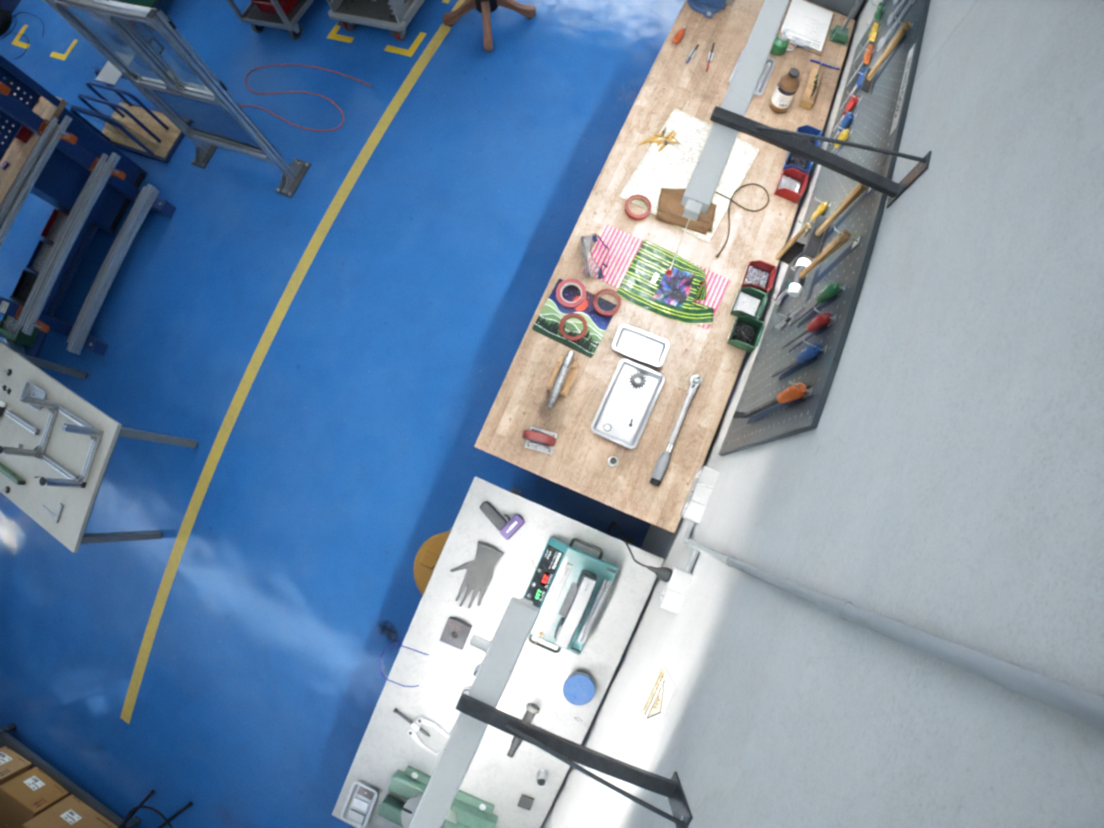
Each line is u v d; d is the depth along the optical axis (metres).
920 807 0.403
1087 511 0.373
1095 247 0.456
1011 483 0.484
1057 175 0.550
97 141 2.925
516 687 2.010
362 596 2.961
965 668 0.419
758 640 0.952
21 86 2.349
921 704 0.475
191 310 3.257
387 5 3.323
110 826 2.650
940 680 0.466
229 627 2.957
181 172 3.423
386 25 3.294
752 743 0.781
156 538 2.996
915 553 0.607
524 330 3.142
